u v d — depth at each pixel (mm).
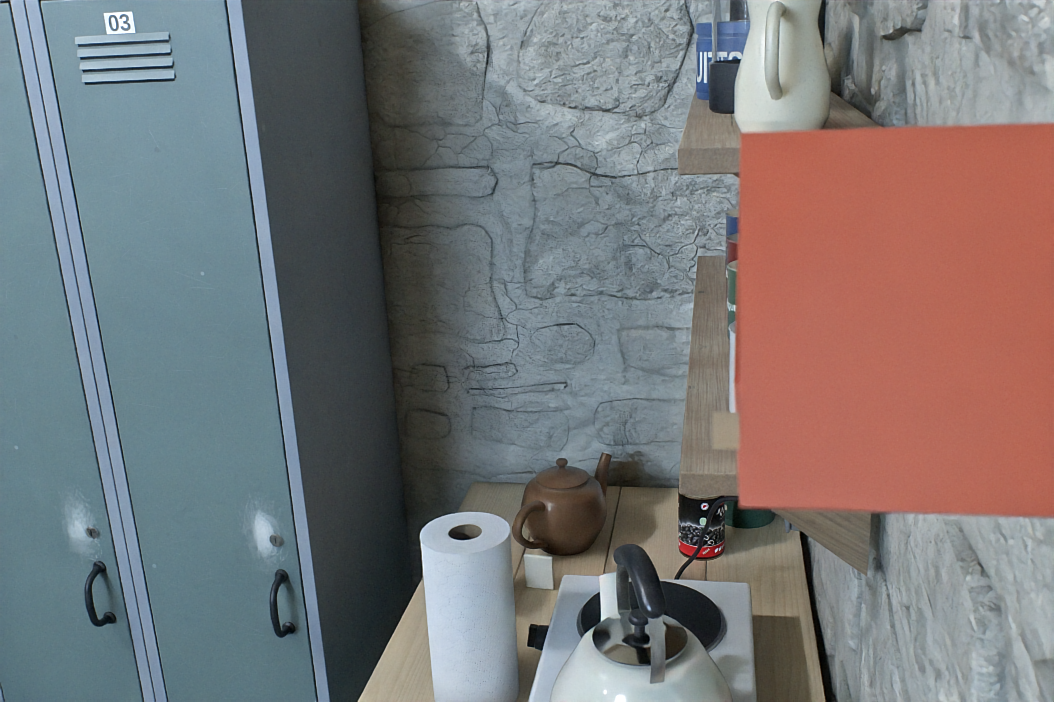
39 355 1506
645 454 1892
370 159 1781
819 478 302
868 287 308
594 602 1371
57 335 1491
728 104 1054
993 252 303
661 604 989
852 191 314
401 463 1982
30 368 1516
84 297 1464
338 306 1635
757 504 304
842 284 310
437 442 1957
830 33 1450
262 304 1419
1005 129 309
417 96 1752
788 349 309
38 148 1409
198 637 1616
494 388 1900
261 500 1517
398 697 1336
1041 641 500
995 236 304
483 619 1248
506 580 1259
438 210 1818
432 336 1890
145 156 1381
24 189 1427
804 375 307
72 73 1363
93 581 1617
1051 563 488
